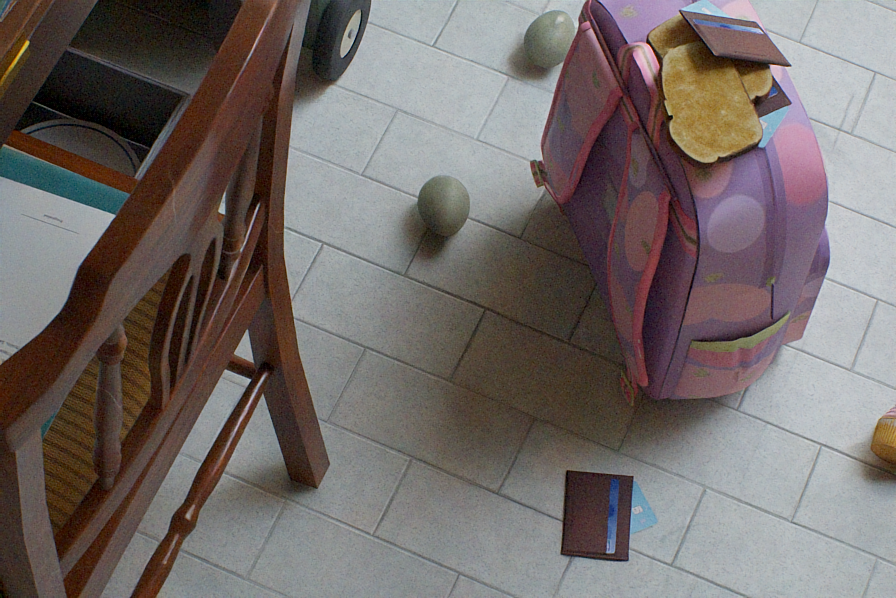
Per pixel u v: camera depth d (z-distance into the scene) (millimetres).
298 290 2374
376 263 2393
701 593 2218
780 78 2025
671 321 2142
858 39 2566
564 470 2280
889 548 2248
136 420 1691
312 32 2440
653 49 2008
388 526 2243
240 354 2333
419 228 2417
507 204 2436
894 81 2538
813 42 2561
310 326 2353
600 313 2373
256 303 1922
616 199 2201
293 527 2238
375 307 2367
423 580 2215
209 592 2200
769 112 1994
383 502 2255
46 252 1851
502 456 2286
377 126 2481
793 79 2534
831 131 2500
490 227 2421
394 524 2244
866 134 2500
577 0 2578
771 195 2001
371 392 2317
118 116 2414
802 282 2143
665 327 2163
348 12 2416
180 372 1691
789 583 2226
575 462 2285
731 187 1989
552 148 2268
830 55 2553
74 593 1740
